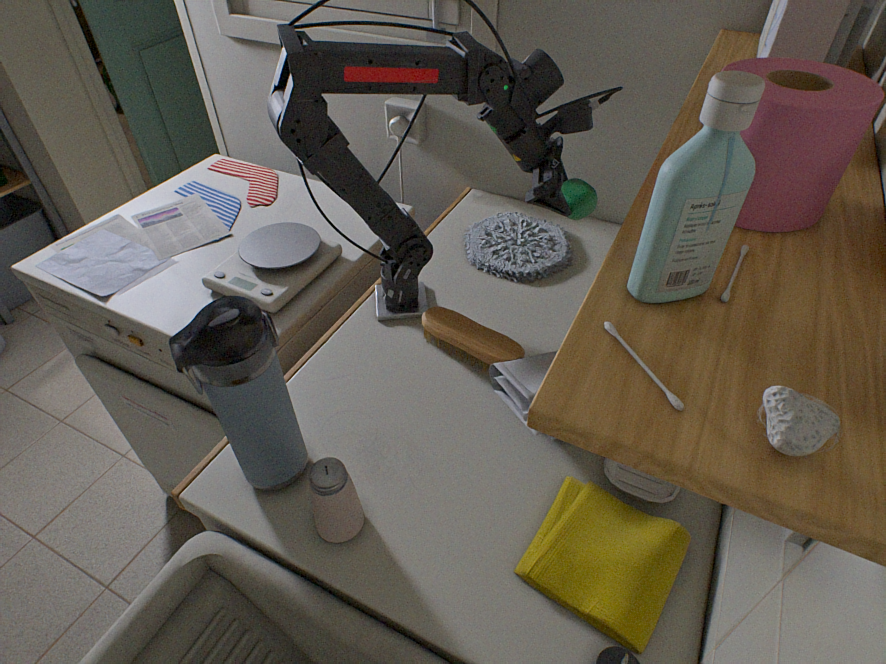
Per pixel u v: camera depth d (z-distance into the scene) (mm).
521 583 596
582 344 341
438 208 1321
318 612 576
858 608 291
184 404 1053
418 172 1283
